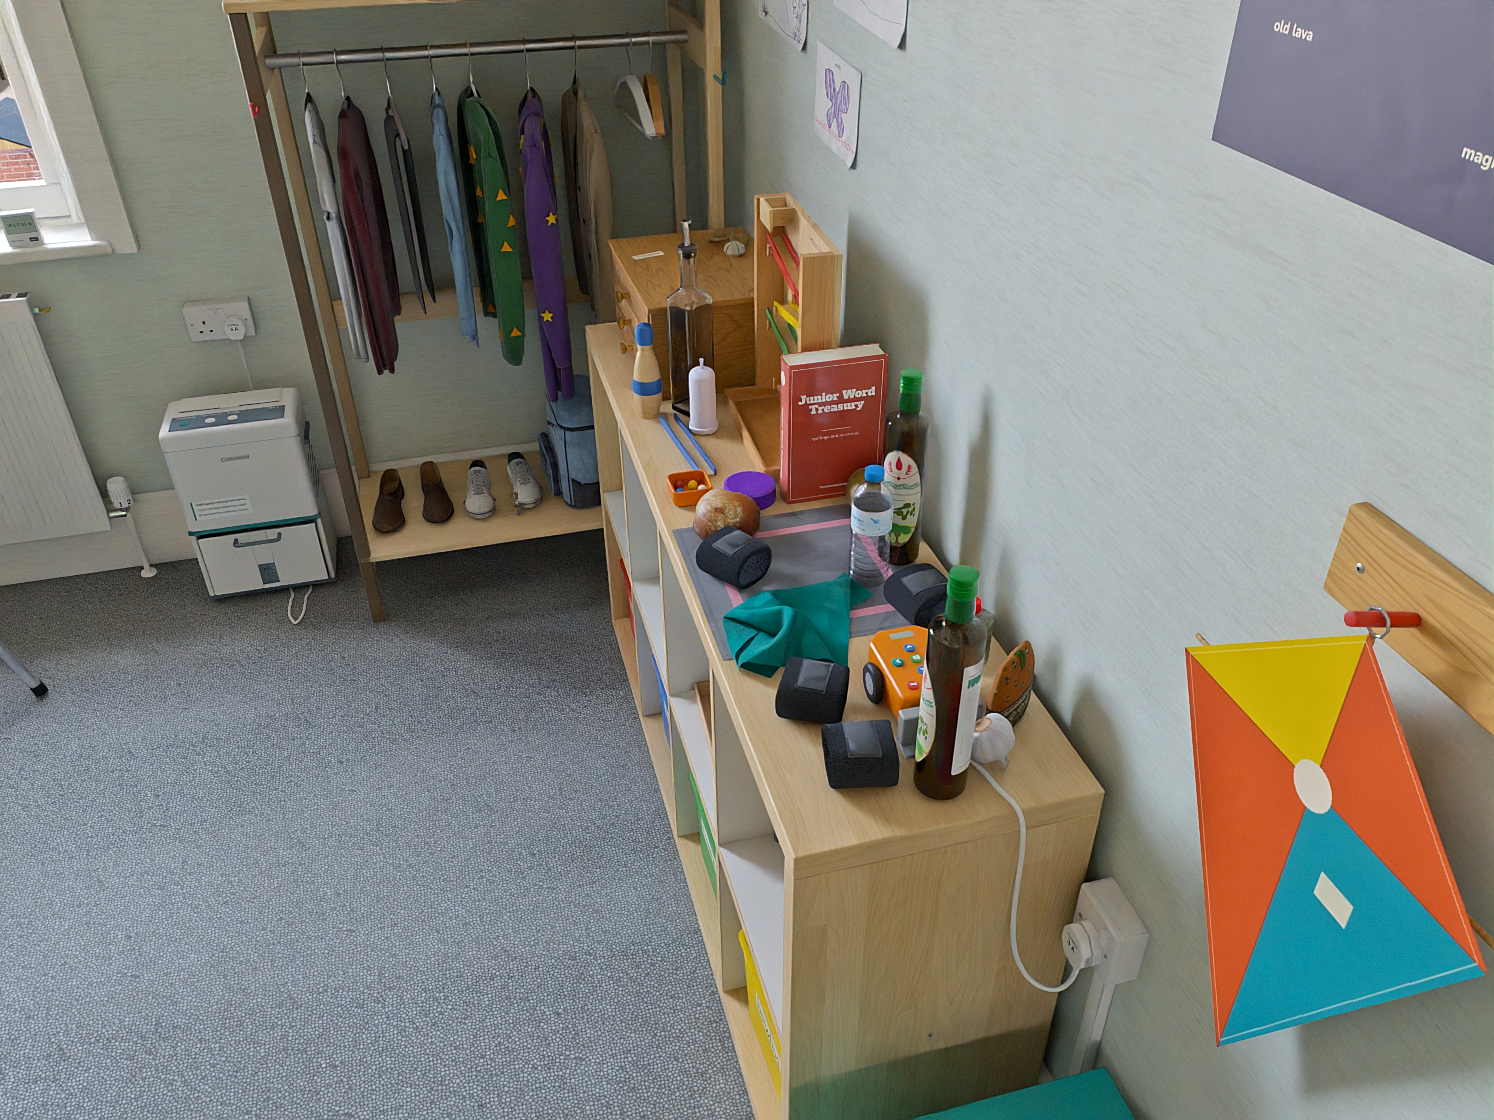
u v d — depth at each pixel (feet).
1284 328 3.098
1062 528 4.465
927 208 5.225
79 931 6.896
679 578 5.570
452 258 8.075
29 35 7.768
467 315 8.277
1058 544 4.516
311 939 6.837
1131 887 4.377
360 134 8.031
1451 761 2.772
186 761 8.064
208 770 7.990
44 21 7.726
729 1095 6.021
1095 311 3.995
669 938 6.825
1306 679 2.965
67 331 8.900
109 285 8.799
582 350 10.082
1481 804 2.704
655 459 6.363
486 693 8.629
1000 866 4.385
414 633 9.228
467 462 10.188
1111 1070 4.778
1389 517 2.842
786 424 5.721
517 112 8.881
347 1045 6.271
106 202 8.410
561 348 8.501
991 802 4.259
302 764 8.031
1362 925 2.909
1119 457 3.991
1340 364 2.921
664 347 6.754
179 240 8.754
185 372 9.301
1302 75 2.888
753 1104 5.895
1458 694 2.653
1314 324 2.988
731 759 5.429
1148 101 3.521
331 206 7.611
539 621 9.345
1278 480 3.216
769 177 7.584
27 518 9.324
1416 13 2.534
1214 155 3.265
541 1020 6.387
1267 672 3.114
